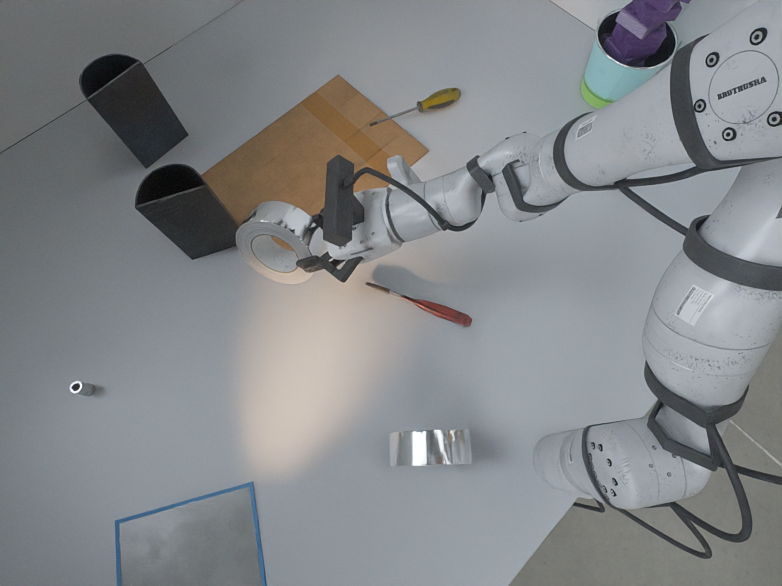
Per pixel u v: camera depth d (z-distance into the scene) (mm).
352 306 909
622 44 951
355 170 1012
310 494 793
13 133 1017
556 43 1143
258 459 812
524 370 867
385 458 813
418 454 695
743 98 273
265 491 795
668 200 993
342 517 782
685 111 307
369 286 916
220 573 752
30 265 936
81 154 1026
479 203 614
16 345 880
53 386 854
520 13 1177
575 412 842
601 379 863
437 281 928
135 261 940
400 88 1095
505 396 851
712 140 300
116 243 953
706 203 991
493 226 971
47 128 1049
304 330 892
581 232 967
